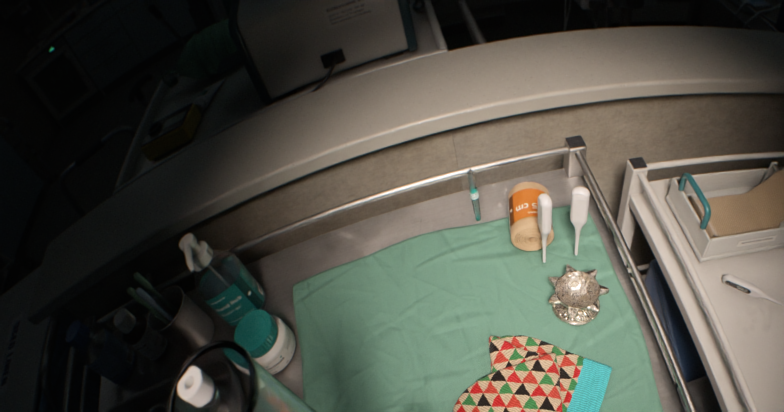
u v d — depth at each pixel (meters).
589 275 0.556
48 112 2.235
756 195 0.675
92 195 1.987
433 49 0.729
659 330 0.516
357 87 0.597
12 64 1.562
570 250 0.605
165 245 0.593
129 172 0.671
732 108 0.690
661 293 0.880
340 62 0.670
